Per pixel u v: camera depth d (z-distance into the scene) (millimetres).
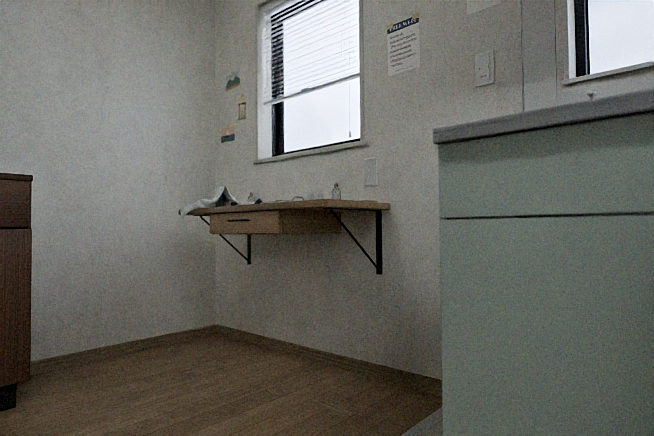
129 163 2218
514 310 820
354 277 1878
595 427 728
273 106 2414
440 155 928
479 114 1513
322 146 2145
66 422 1400
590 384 734
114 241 2151
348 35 2103
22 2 1883
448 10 1598
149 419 1417
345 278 1912
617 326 709
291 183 2157
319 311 2015
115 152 2166
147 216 2283
